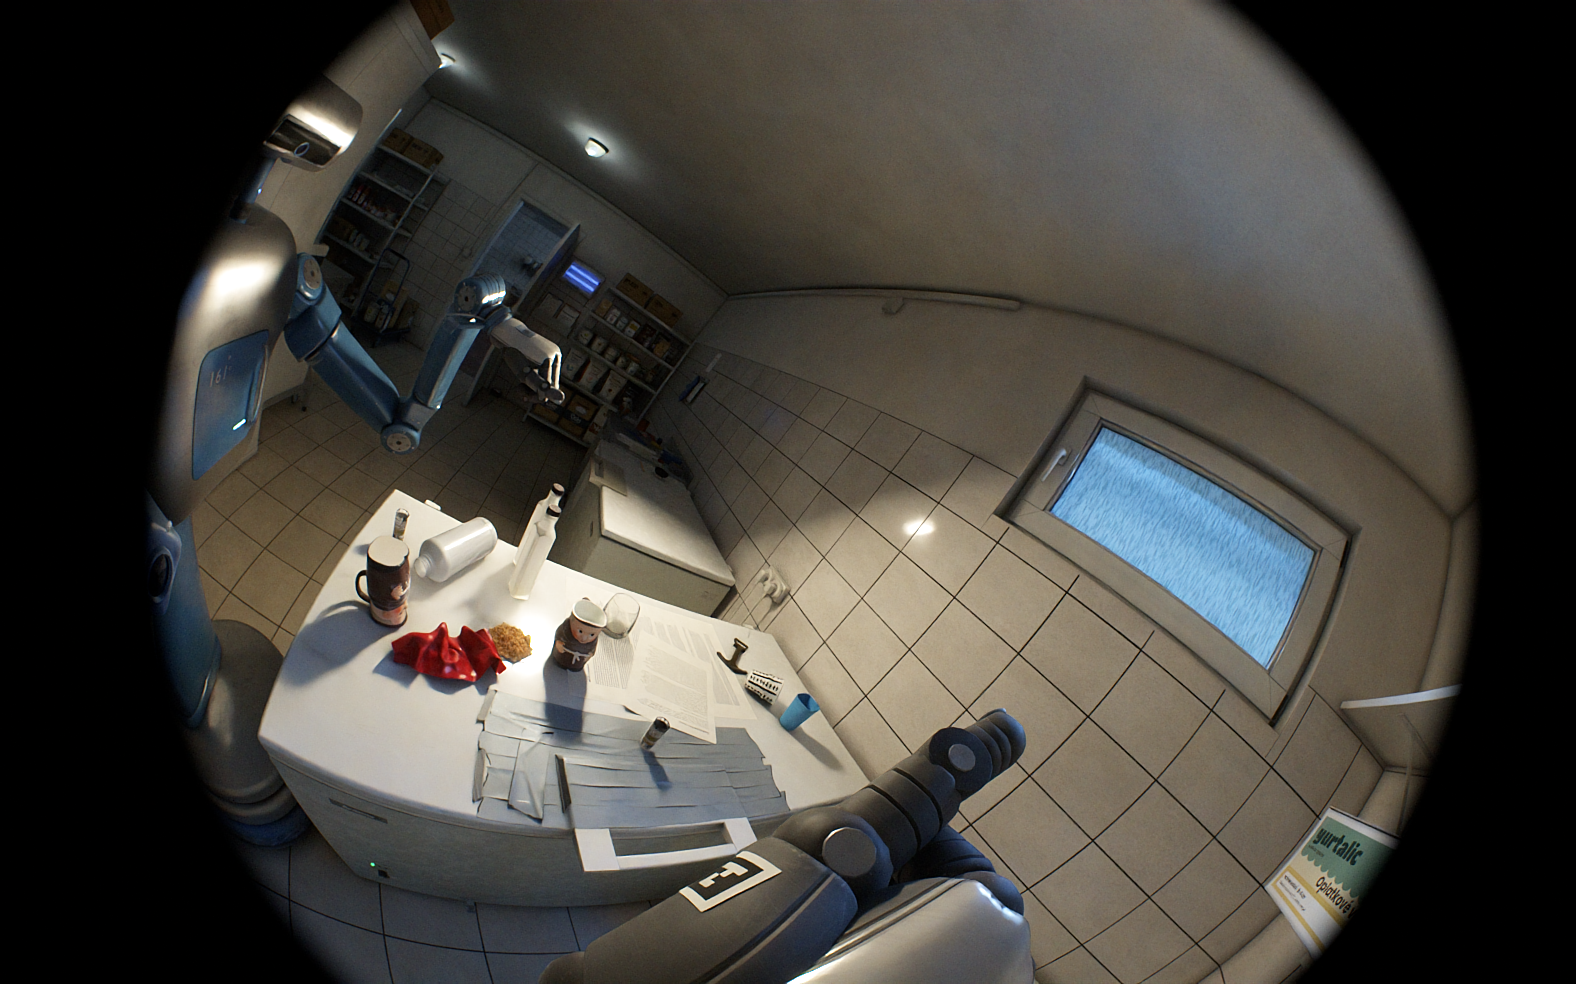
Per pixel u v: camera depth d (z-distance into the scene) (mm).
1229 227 319
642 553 1346
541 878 403
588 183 2503
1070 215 708
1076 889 453
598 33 488
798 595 1426
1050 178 635
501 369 3173
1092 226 684
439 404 558
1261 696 391
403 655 328
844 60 560
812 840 65
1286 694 341
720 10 408
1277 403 488
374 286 1691
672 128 1241
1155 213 478
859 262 1816
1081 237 753
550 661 590
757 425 2168
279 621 343
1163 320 753
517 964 289
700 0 357
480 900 370
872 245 1582
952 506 1152
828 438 1690
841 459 1577
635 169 1887
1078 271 887
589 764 460
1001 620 913
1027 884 535
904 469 1337
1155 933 240
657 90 924
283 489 532
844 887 54
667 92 932
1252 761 321
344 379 318
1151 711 564
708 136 1236
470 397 2575
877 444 1475
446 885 286
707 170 1586
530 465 2756
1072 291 990
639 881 590
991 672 872
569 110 1189
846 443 1597
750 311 3293
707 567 1544
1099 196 572
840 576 1334
